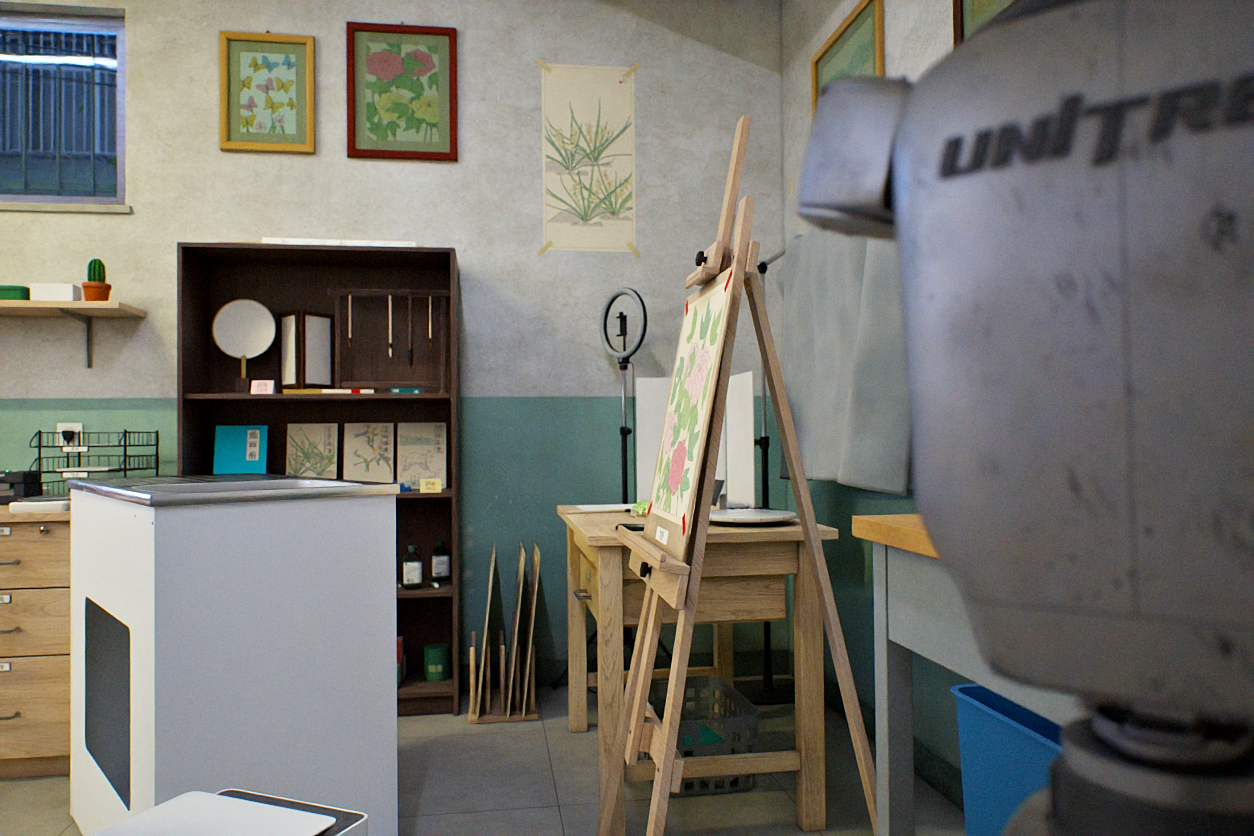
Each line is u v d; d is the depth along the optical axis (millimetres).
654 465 2982
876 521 980
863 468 2189
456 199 3362
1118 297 345
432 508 3316
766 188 3544
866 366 2197
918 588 930
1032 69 366
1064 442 359
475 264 3368
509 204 3391
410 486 3136
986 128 375
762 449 3277
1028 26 373
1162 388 338
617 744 1938
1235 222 322
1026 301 365
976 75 381
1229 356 325
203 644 1639
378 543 1861
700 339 1757
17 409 3121
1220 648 331
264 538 1712
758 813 2226
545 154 3414
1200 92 326
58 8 3195
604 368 3434
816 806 2127
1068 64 357
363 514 1841
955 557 391
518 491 3375
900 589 971
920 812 2223
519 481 3376
